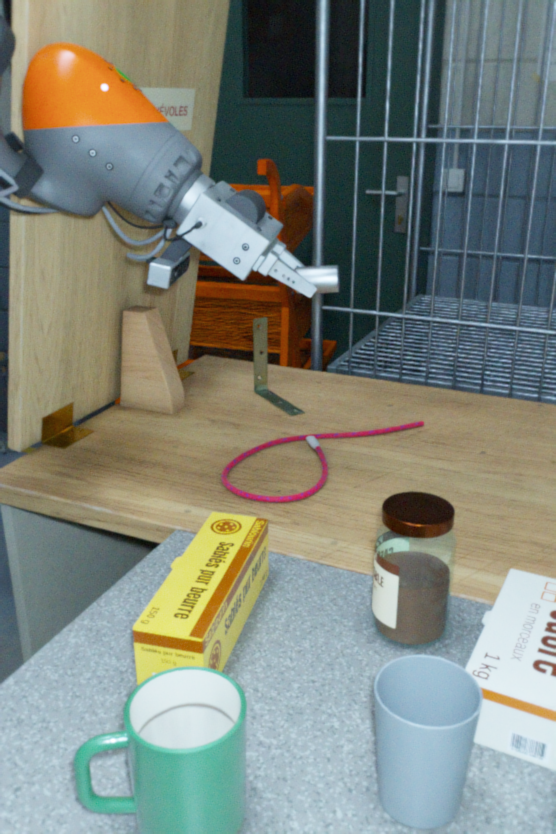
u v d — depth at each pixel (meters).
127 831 0.541
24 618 1.148
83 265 1.103
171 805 0.501
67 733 0.625
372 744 0.614
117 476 1.048
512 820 0.549
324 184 1.410
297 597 0.794
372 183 2.856
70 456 1.107
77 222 1.061
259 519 0.806
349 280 3.019
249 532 0.782
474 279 2.821
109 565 1.324
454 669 0.557
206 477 1.046
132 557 1.386
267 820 0.549
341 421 1.226
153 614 0.658
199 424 1.215
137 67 1.072
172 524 0.931
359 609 0.776
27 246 0.986
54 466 1.077
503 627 0.658
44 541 1.157
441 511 0.697
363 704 0.654
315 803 0.563
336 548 0.881
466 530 0.917
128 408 1.278
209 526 0.793
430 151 2.726
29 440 1.119
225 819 0.519
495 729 0.602
